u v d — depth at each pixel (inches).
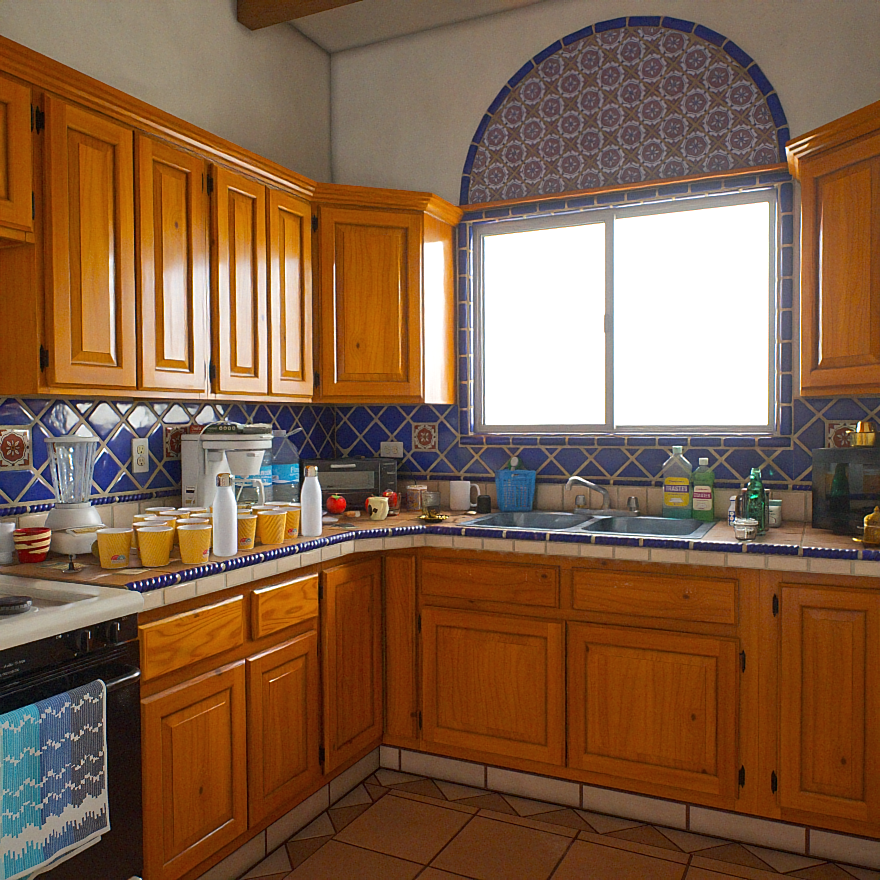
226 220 101.86
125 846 69.12
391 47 141.05
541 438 130.33
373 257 122.22
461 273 135.61
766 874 89.32
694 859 92.52
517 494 126.64
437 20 134.60
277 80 132.41
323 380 120.11
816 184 99.19
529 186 130.40
